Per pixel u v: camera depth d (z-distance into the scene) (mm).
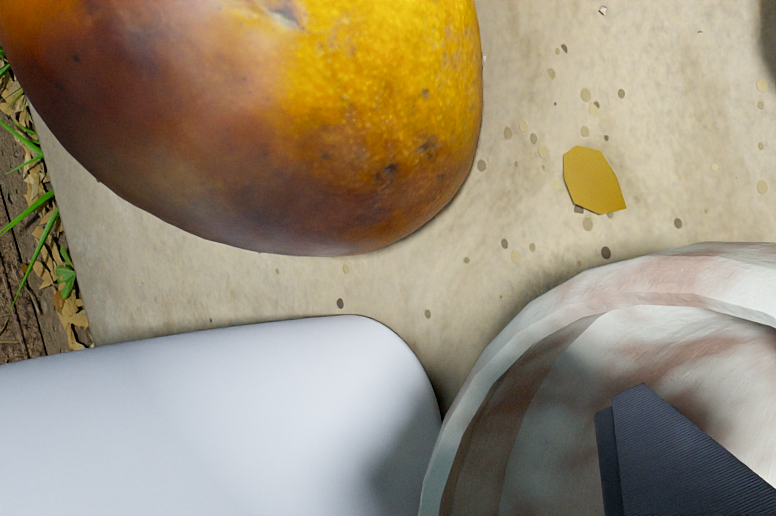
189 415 487
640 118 489
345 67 449
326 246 479
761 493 127
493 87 526
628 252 497
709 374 367
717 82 470
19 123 1951
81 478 458
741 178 468
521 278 527
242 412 499
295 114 446
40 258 1973
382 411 533
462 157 492
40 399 469
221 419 493
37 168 1938
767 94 459
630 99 491
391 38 456
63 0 443
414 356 556
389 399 537
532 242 522
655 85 484
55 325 1964
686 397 370
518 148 522
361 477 523
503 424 354
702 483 131
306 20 443
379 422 531
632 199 494
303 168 454
